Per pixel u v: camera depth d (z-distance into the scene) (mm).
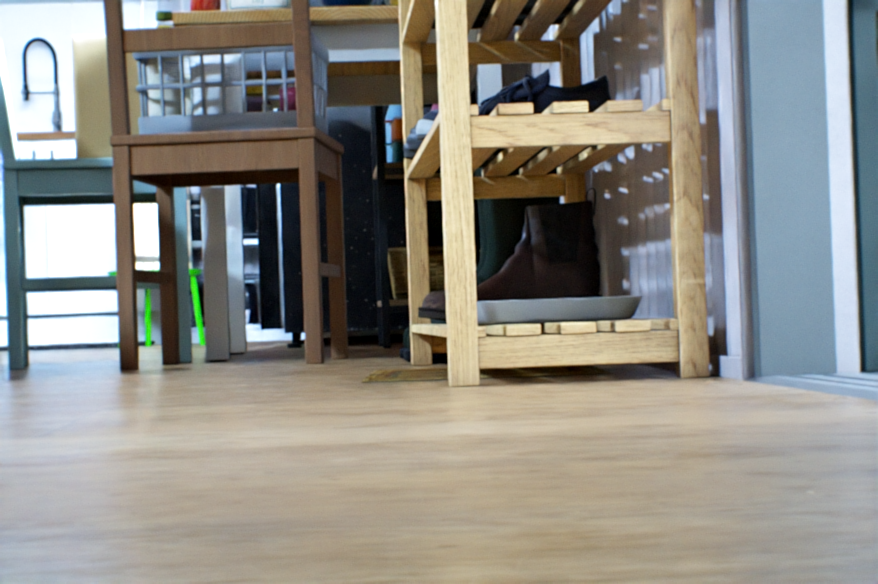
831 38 2130
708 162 2276
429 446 1227
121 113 3609
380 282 5489
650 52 2655
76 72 4126
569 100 2764
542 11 2919
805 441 1157
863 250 2210
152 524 810
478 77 4121
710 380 2140
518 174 3275
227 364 3804
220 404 1966
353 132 5648
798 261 2094
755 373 2114
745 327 2119
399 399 1933
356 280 5642
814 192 2096
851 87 2223
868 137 2213
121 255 3609
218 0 4142
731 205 2143
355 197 5645
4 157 4054
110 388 2596
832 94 2129
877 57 2216
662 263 2643
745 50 2109
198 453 1240
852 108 2222
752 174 2095
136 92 4149
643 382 2149
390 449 1212
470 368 2210
